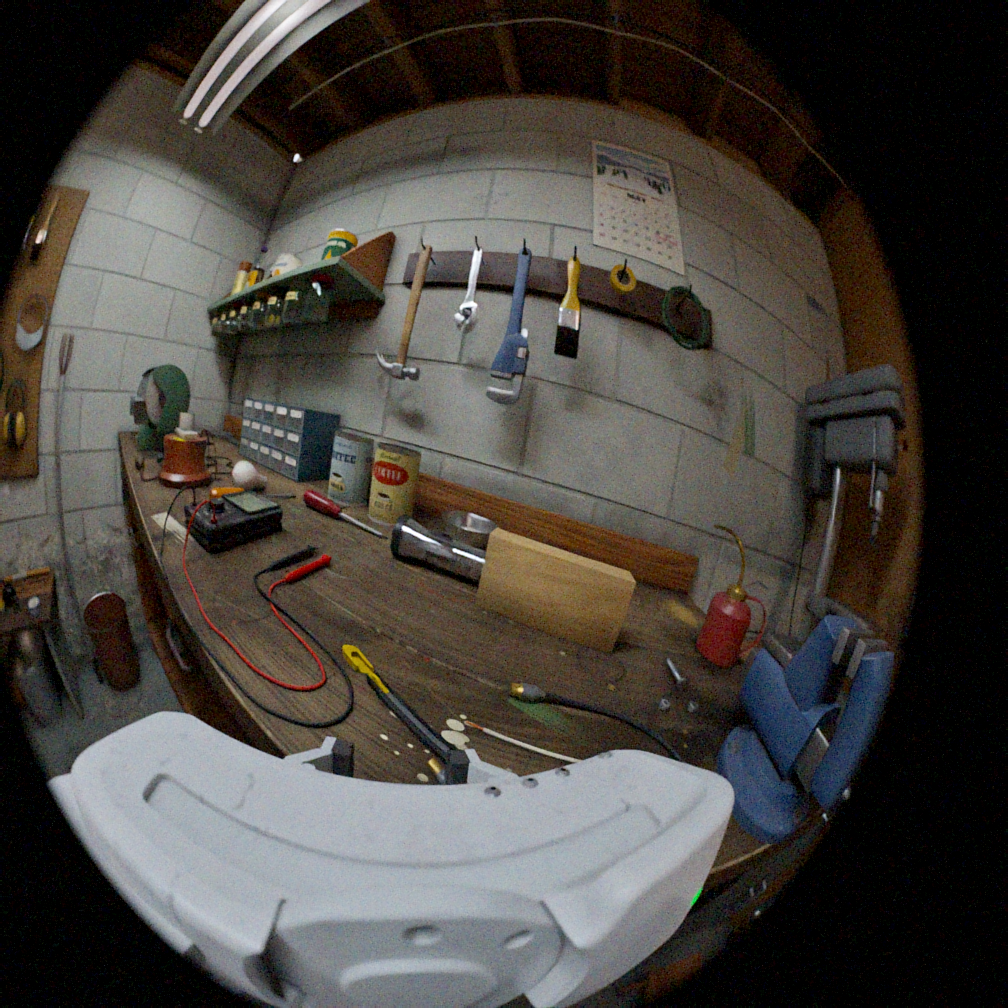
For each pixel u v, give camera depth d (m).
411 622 0.301
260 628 0.210
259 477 0.534
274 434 0.722
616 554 0.578
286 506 0.518
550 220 0.591
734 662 0.244
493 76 0.580
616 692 0.228
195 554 0.256
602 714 0.200
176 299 0.678
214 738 0.053
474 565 0.408
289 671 0.182
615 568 0.319
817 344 0.263
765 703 0.095
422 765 0.144
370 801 0.057
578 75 0.446
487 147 0.622
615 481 0.594
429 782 0.133
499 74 0.563
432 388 0.736
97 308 0.304
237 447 0.901
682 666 0.260
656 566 0.543
